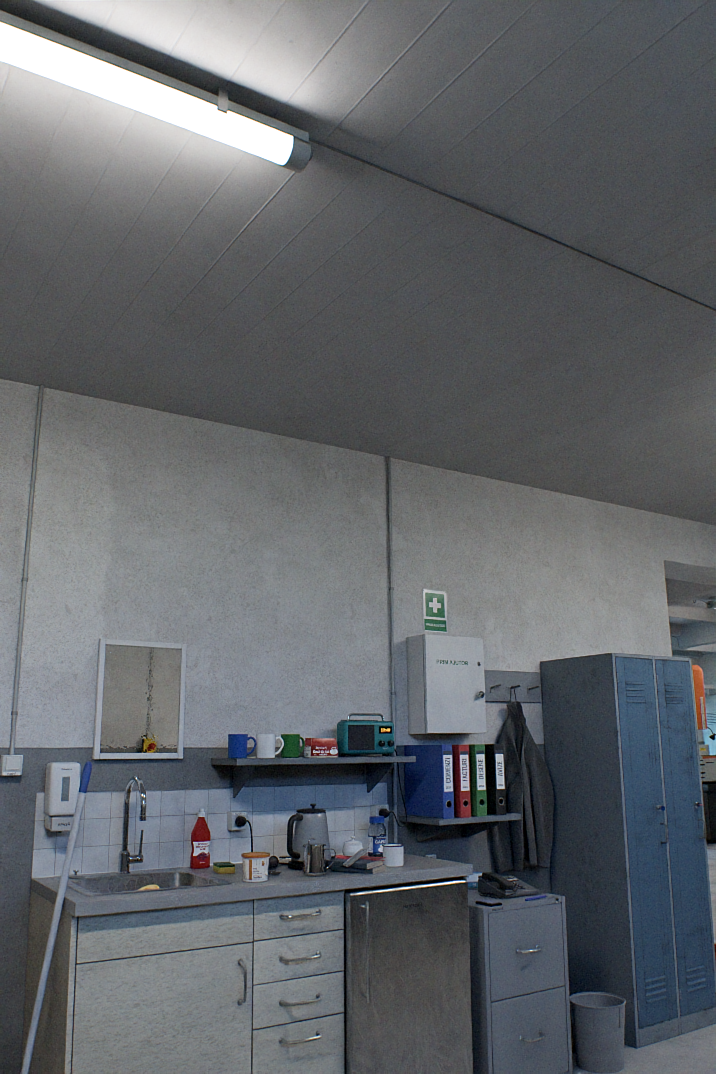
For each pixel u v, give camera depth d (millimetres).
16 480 3339
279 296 2792
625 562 5194
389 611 4176
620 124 2009
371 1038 3018
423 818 3819
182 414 3777
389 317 2937
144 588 3534
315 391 3547
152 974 2700
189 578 3650
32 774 3153
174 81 1825
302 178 2205
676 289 2757
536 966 3524
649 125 2011
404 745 4053
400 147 2091
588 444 4195
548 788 4367
